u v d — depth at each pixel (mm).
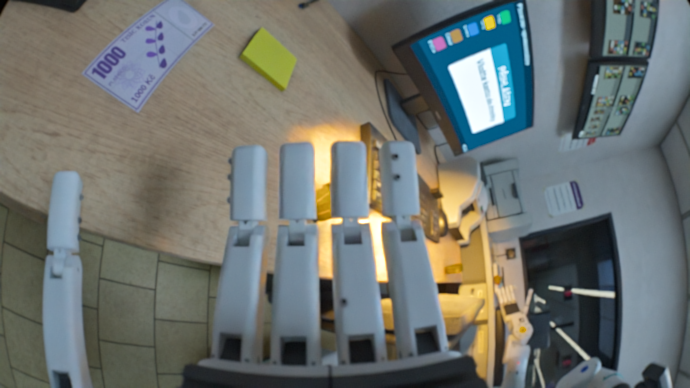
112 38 108
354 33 575
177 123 173
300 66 340
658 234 636
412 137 725
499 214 1101
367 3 502
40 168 64
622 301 765
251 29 262
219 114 212
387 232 88
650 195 732
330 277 305
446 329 281
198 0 189
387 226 89
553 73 603
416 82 537
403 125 674
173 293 687
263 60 263
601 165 1074
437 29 398
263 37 268
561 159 1154
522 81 504
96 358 358
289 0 348
